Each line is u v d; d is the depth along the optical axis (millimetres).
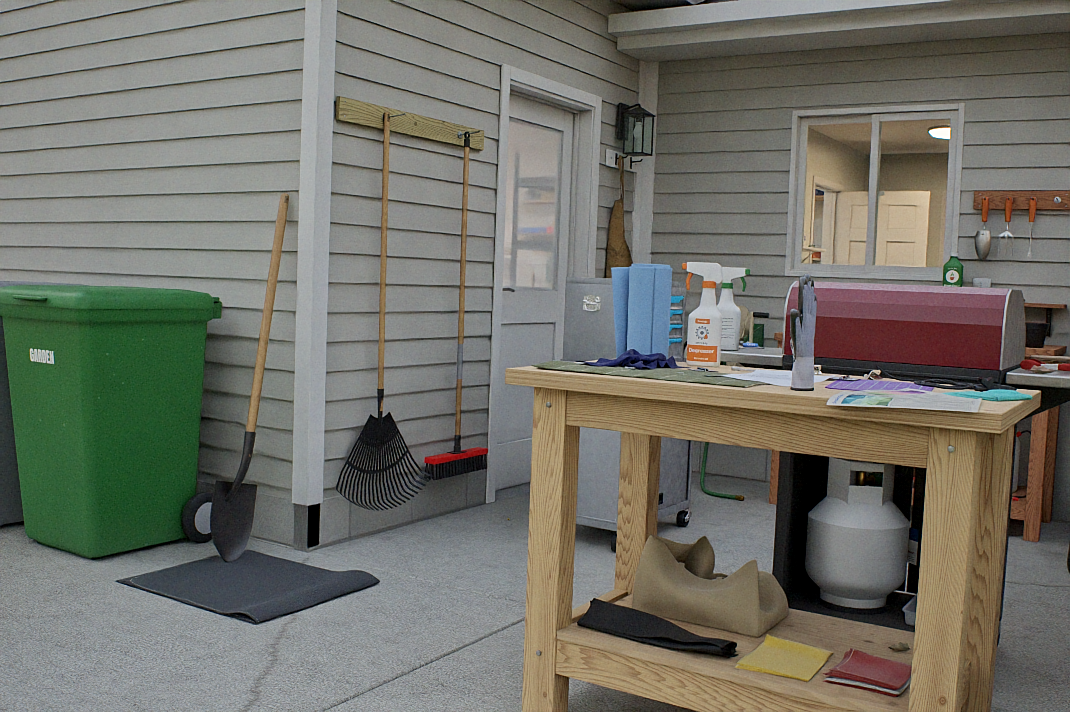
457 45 4610
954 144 5253
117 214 4584
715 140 5935
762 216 5805
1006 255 5123
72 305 3561
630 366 2618
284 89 4010
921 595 2041
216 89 4221
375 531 4372
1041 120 5020
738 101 5851
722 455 5975
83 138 4704
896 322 2908
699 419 2292
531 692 2545
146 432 3849
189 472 4041
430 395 4628
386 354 4352
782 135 5725
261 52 4078
